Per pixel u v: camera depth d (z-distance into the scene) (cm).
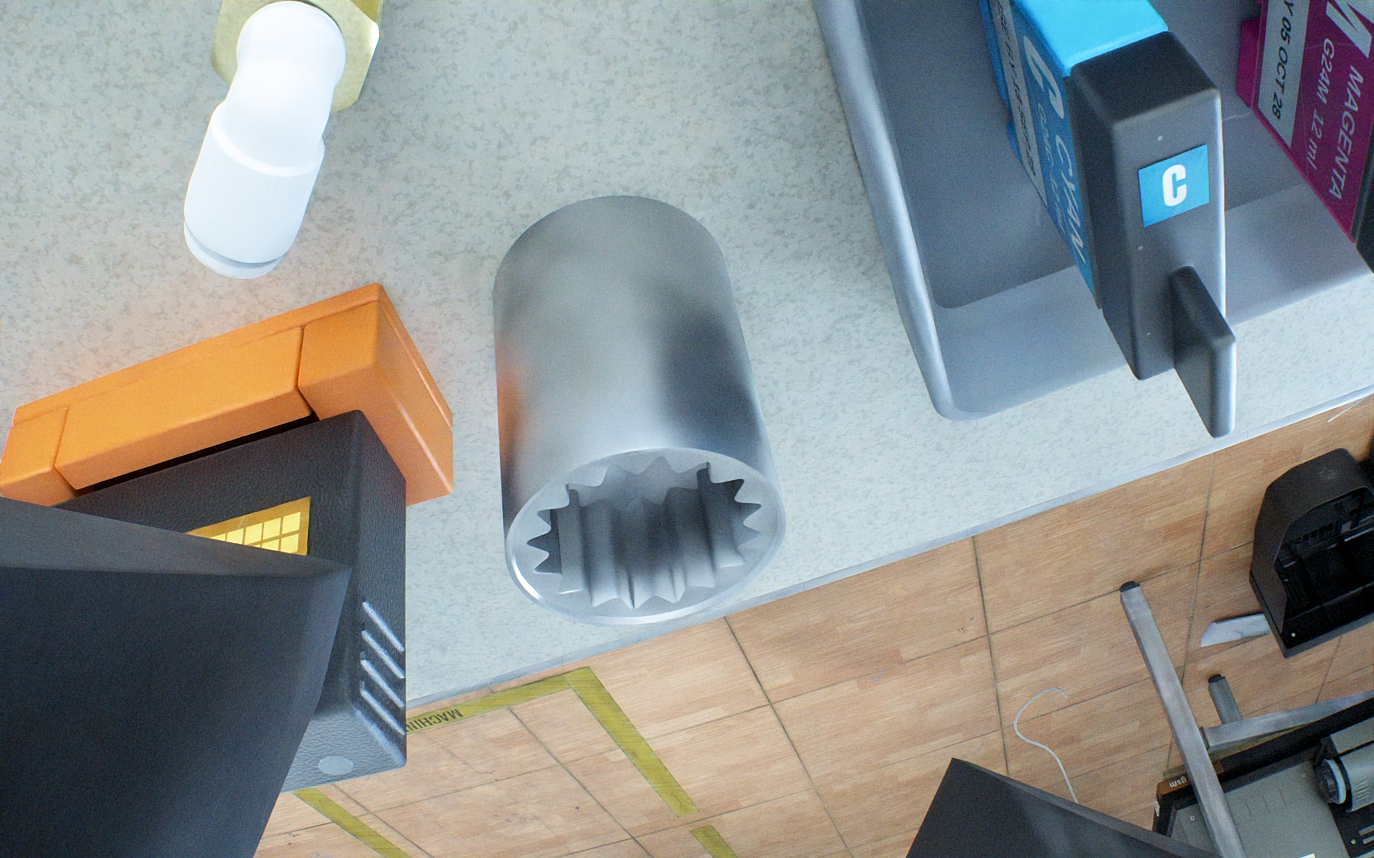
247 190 10.7
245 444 15.8
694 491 16.4
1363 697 176.0
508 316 15.5
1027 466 22.1
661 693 189.5
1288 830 161.8
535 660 24.3
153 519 15.3
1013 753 234.3
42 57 12.7
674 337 14.2
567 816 220.1
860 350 19.0
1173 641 210.3
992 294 17.9
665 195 16.1
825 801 234.7
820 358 19.0
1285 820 162.8
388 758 13.7
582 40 14.1
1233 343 10.8
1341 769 159.0
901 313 17.5
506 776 203.5
